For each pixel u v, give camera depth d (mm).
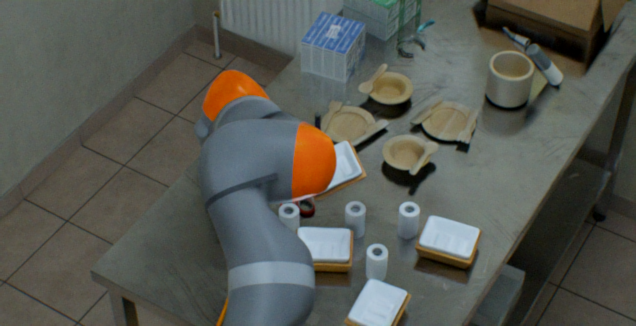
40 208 3733
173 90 4147
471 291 2343
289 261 1692
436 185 2559
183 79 4190
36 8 3464
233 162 1734
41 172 3793
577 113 2727
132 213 3716
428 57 2877
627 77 3257
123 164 3878
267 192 1753
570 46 2907
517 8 2989
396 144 2618
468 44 2914
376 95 2730
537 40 2924
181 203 2521
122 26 3902
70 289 3492
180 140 3960
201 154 1769
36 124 3684
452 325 2282
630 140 3500
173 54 4246
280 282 1676
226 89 2115
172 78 4194
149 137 3971
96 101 3935
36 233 3655
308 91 2786
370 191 2546
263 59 4209
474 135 2674
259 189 1738
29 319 3411
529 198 2529
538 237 3320
